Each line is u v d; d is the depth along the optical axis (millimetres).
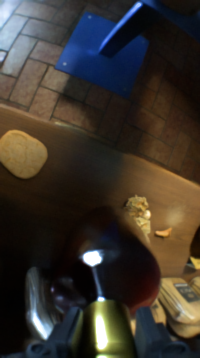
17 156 287
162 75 1253
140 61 1171
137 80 1215
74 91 1127
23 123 284
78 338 69
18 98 1041
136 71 1183
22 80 1017
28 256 342
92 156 329
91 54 1076
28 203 318
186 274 507
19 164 291
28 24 906
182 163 1486
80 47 1044
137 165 357
